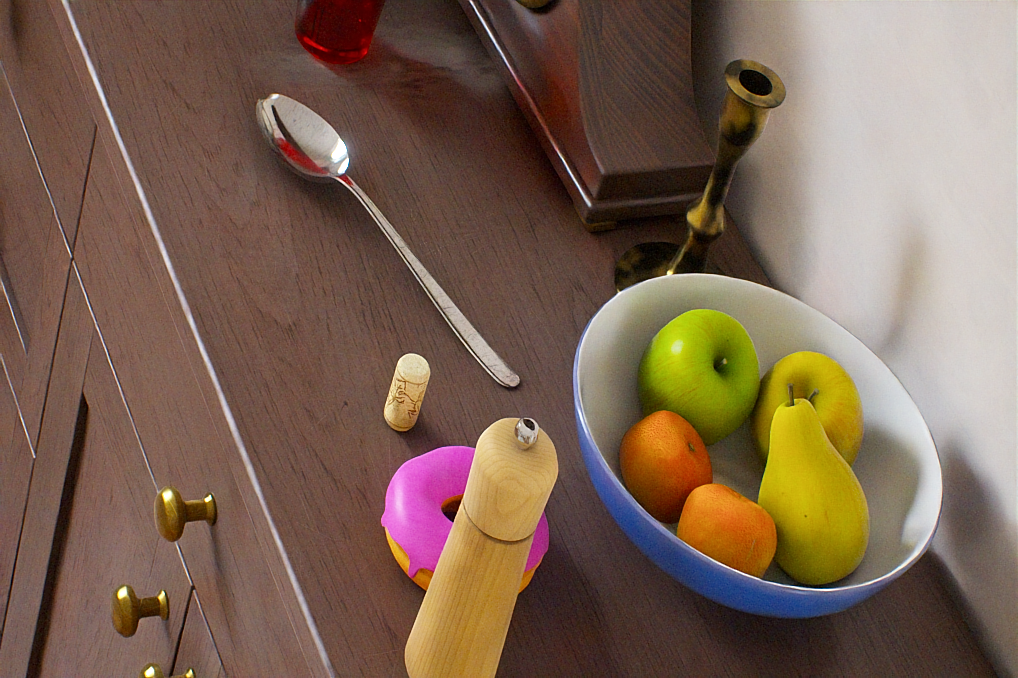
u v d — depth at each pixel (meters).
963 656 1.674
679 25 1.884
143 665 1.839
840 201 1.816
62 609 2.024
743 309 1.728
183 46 1.863
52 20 1.921
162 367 1.762
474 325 1.752
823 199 1.835
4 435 2.105
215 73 1.853
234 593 1.671
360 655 1.528
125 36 1.852
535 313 1.779
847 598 1.560
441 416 1.683
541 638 1.578
